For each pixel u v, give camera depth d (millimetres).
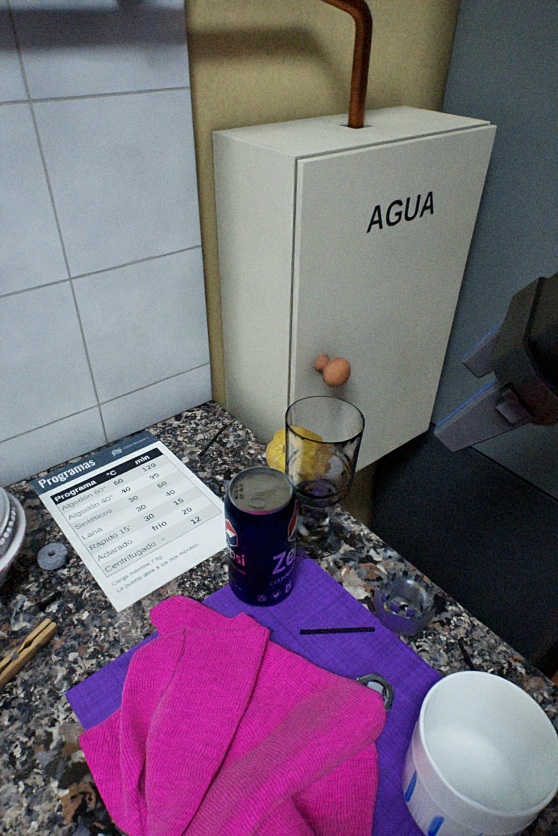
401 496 1101
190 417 715
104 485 613
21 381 559
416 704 430
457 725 395
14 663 440
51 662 454
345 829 347
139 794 367
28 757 398
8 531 478
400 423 824
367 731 377
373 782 377
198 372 702
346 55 624
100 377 615
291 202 511
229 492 436
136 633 475
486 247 755
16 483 615
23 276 510
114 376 626
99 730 403
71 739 408
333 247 556
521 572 928
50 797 378
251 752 390
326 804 369
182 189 567
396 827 366
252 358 671
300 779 345
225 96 558
